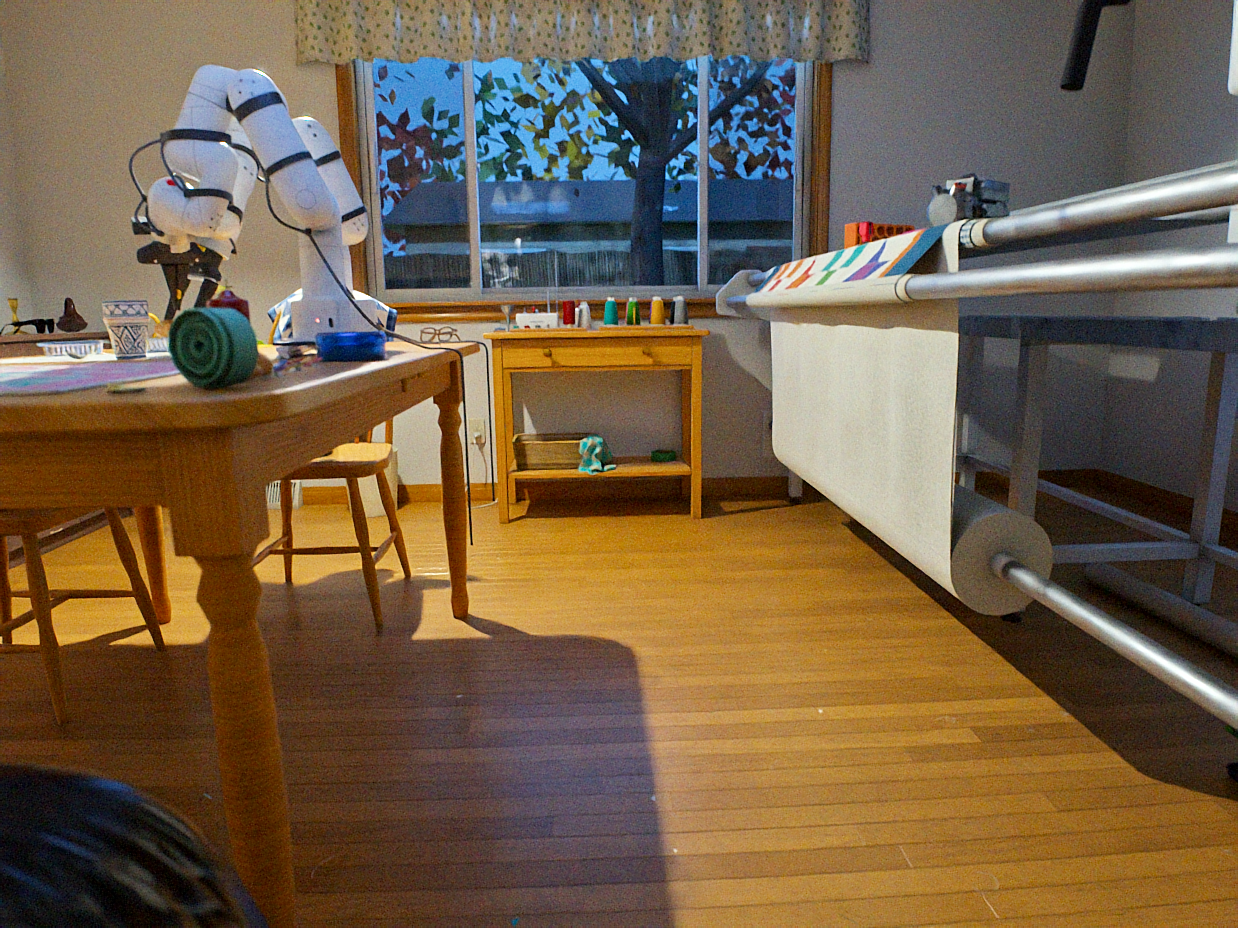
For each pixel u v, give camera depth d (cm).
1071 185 345.9
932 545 160.0
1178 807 129.8
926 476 162.0
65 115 322.9
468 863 120.9
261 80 130.2
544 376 352.3
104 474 77.6
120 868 44.7
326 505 356.0
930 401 157.5
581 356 309.9
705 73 336.8
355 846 124.8
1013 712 163.5
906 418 167.7
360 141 335.8
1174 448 320.7
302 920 108.9
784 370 272.7
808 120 341.8
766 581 247.6
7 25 315.0
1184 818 126.8
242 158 159.6
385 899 113.1
